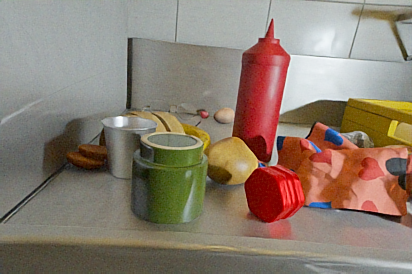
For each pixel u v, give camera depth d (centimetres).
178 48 86.6
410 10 88.2
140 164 31.3
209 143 56.3
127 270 26.0
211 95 90.8
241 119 53.0
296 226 34.8
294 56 88.4
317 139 50.9
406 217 40.2
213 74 89.1
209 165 41.6
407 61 92.1
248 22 87.2
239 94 53.1
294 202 33.5
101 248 25.3
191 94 90.5
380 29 89.2
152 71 88.2
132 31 86.8
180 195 31.5
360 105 77.4
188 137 35.7
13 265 25.4
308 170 41.6
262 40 50.5
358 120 77.6
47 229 26.1
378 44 90.4
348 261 26.6
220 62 88.1
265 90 50.2
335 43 89.8
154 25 86.5
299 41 89.2
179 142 33.3
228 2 85.5
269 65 48.9
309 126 91.7
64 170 43.3
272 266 26.4
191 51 87.0
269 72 49.4
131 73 88.3
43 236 25.3
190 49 86.8
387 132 66.9
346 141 47.4
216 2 85.4
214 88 90.3
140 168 31.4
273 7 86.3
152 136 34.6
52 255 25.3
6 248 24.9
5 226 26.1
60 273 25.8
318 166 41.0
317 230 34.5
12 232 25.4
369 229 36.1
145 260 25.8
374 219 38.6
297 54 88.5
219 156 41.3
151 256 25.7
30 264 25.5
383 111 68.8
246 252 26.1
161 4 85.1
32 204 34.0
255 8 86.2
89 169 44.5
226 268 26.4
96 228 26.8
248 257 26.1
